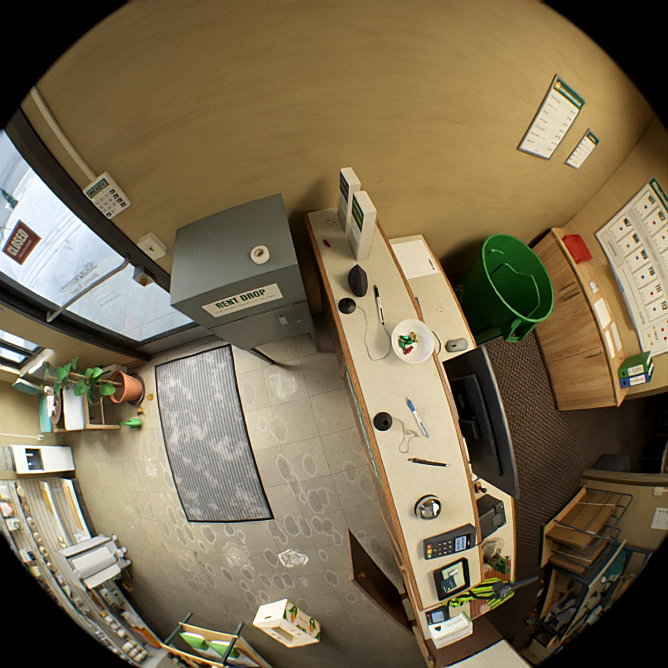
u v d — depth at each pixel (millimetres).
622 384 776
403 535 493
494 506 622
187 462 1436
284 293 742
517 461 1417
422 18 151
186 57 171
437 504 484
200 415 1559
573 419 1479
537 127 443
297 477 1447
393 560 1208
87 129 171
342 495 1407
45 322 600
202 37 137
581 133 367
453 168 721
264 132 463
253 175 594
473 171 739
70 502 882
